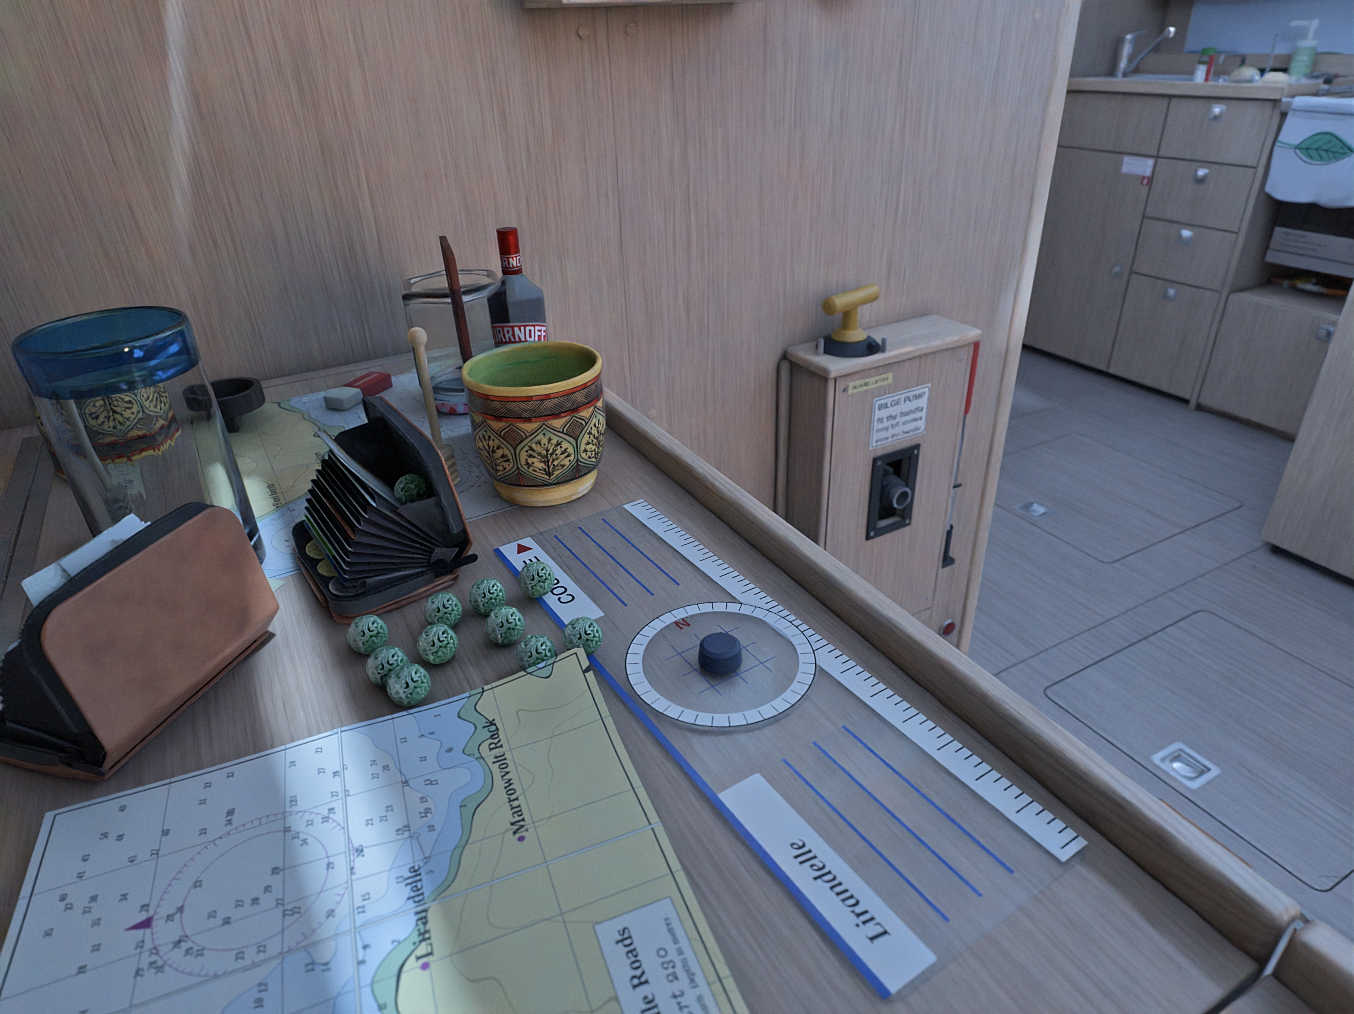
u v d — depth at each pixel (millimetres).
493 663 419
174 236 702
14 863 325
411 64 733
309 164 727
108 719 342
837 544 1140
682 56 844
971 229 1132
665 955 278
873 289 1031
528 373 584
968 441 1318
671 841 324
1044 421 2630
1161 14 2994
